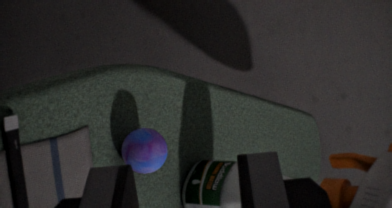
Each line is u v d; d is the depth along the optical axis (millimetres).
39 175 463
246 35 971
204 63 1021
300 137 814
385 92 876
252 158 111
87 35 1136
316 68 923
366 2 864
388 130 885
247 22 966
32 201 457
